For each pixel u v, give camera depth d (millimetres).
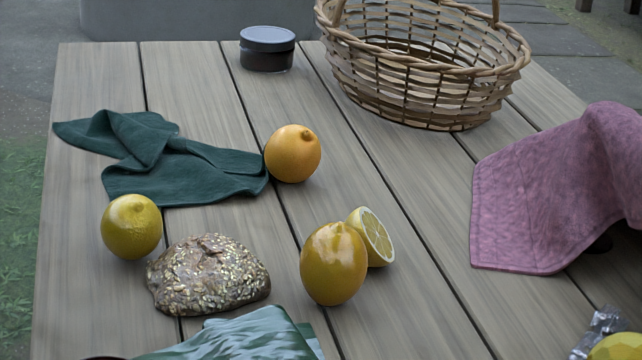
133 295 830
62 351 744
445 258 936
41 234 911
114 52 1422
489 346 809
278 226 969
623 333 725
